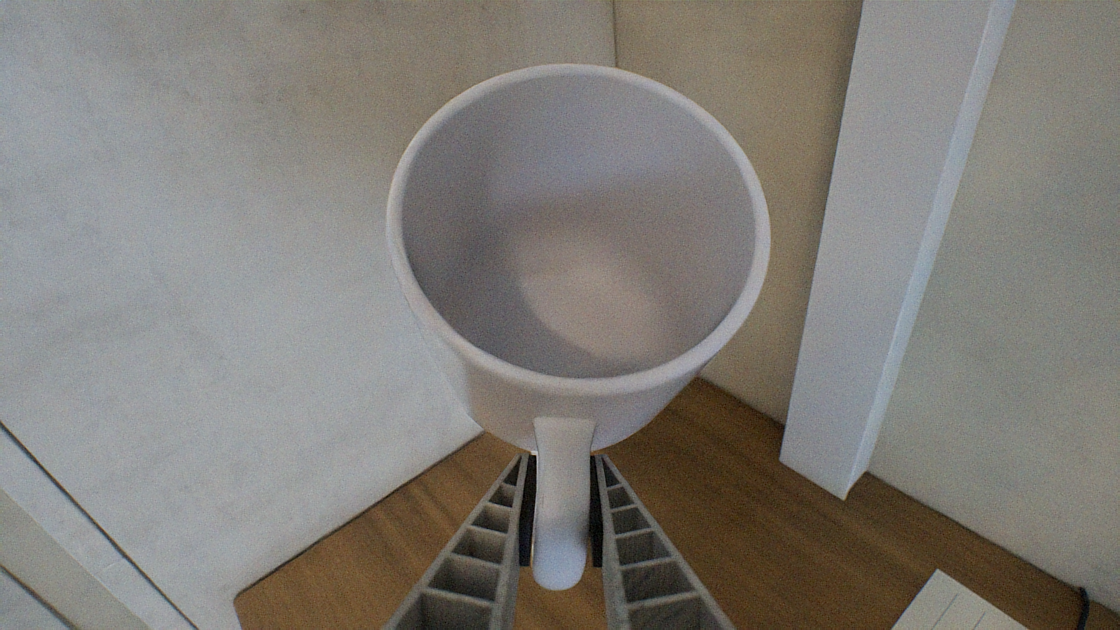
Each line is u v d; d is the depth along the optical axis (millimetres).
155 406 321
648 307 206
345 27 310
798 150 363
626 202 180
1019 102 265
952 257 319
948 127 258
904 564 371
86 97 251
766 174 388
